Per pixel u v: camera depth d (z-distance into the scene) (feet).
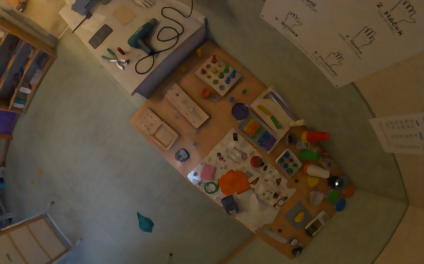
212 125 3.370
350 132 2.173
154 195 5.717
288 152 3.335
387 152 1.569
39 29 4.337
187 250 5.636
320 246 2.899
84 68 5.895
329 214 3.294
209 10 2.471
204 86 3.397
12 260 1.635
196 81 3.401
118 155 5.766
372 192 2.565
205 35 3.352
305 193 3.318
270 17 1.722
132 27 2.917
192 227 5.675
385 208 1.970
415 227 0.978
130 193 5.716
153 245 5.639
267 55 2.510
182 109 3.298
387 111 1.225
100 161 5.756
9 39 2.811
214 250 5.637
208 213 5.696
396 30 0.564
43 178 5.712
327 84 1.914
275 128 3.299
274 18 1.689
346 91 1.684
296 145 3.337
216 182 3.326
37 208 5.641
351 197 3.165
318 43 1.495
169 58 3.017
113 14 2.926
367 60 1.081
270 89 2.748
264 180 3.326
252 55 2.847
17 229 2.940
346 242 2.342
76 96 5.850
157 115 3.377
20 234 2.936
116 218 5.675
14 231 2.706
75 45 5.948
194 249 5.638
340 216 3.073
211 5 2.302
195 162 3.345
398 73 0.816
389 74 0.931
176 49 2.948
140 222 5.602
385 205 2.016
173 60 3.201
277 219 3.299
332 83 1.805
